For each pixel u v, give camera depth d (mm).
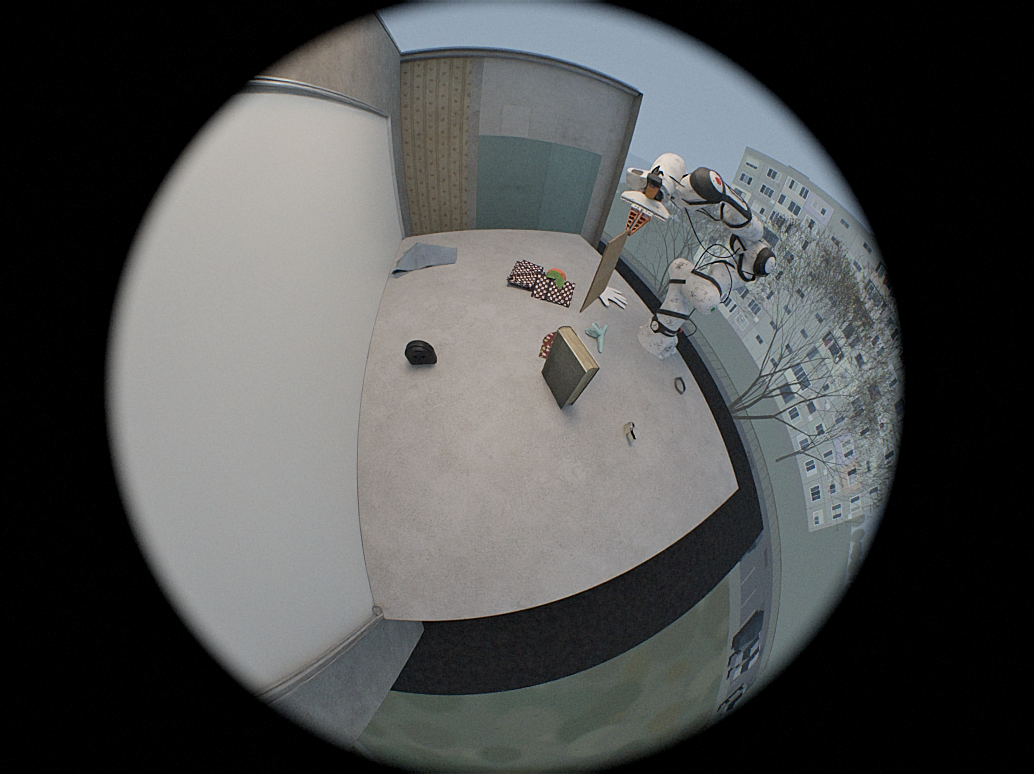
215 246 78
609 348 791
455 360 704
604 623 748
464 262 1026
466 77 681
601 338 777
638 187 367
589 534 466
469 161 1674
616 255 438
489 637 711
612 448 591
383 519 445
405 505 473
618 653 592
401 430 572
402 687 378
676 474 552
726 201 237
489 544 446
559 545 451
